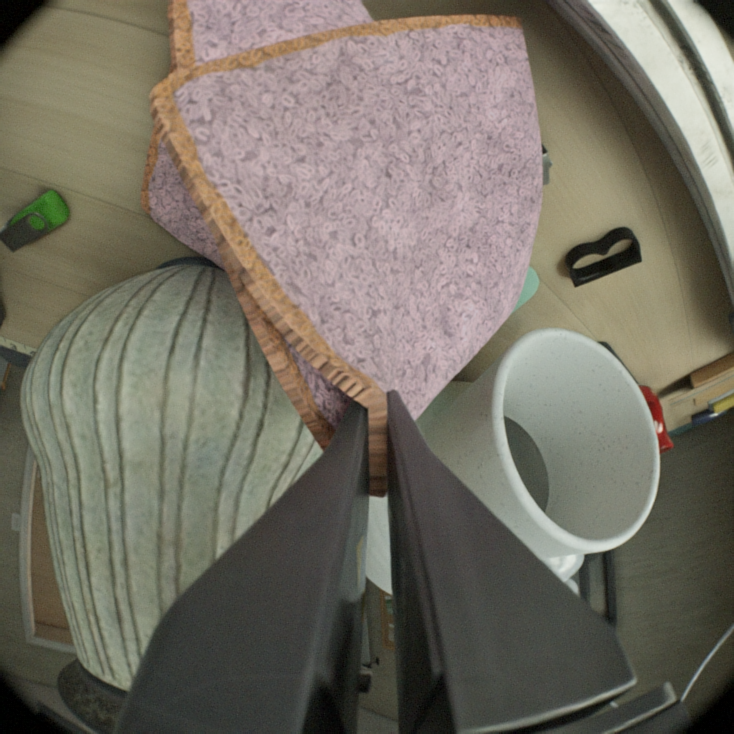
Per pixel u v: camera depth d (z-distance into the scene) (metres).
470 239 0.113
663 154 0.116
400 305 0.104
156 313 0.111
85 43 0.063
